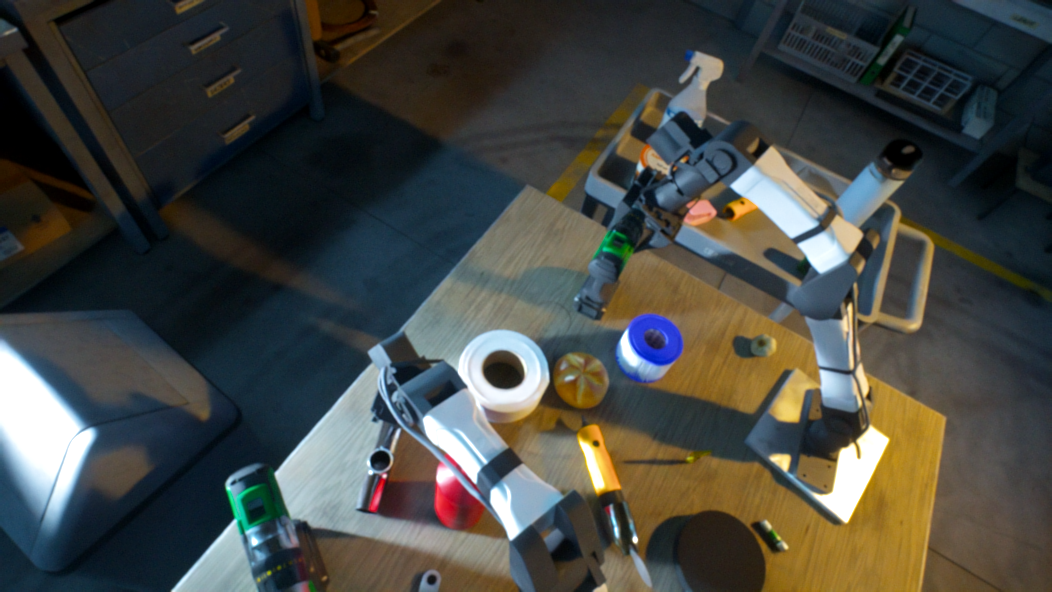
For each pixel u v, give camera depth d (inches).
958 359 88.75
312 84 89.37
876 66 108.00
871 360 86.14
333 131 95.26
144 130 67.97
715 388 43.46
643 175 38.23
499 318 44.00
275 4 75.14
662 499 38.28
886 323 48.18
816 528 38.72
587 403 40.05
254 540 25.58
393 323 77.70
